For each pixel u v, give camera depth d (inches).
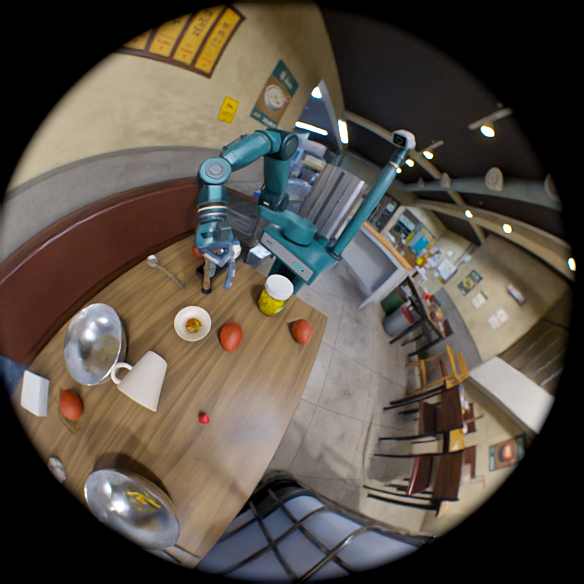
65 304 7.55
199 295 16.51
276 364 14.94
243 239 41.38
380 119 37.84
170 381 9.48
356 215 19.12
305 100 26.56
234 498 3.84
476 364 26.79
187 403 8.96
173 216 26.61
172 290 15.23
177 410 8.11
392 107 22.15
